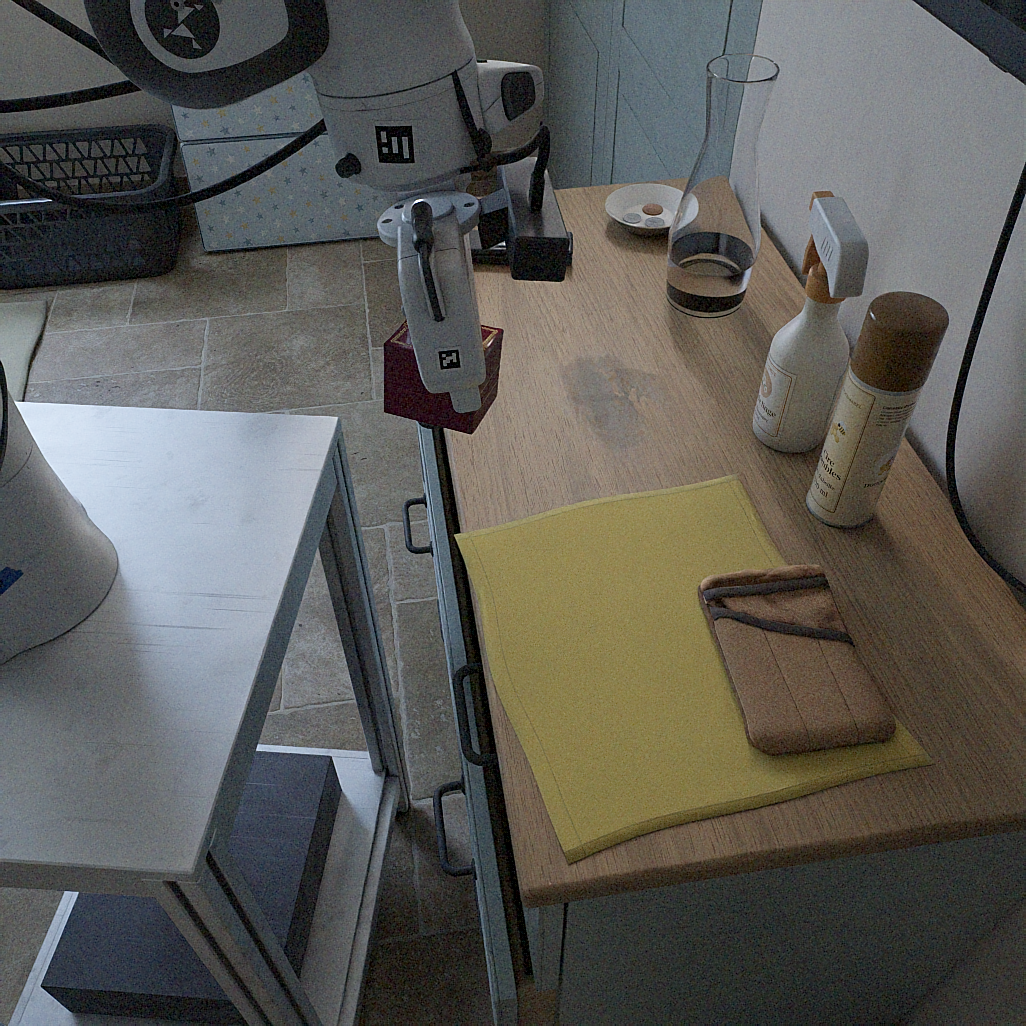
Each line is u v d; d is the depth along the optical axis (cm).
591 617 72.6
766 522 79.5
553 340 98.0
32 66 255.5
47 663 72.0
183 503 83.8
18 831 62.7
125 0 41.8
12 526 67.4
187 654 72.3
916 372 66.8
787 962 81.7
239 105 247.2
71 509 73.6
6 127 265.6
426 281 46.8
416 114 47.3
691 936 72.8
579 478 83.5
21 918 138.4
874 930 78.8
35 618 72.0
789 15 104.0
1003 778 63.0
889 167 87.4
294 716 161.0
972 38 50.9
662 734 65.4
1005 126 71.1
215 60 43.5
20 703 69.6
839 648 68.3
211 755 66.3
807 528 78.9
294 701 163.1
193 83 44.2
